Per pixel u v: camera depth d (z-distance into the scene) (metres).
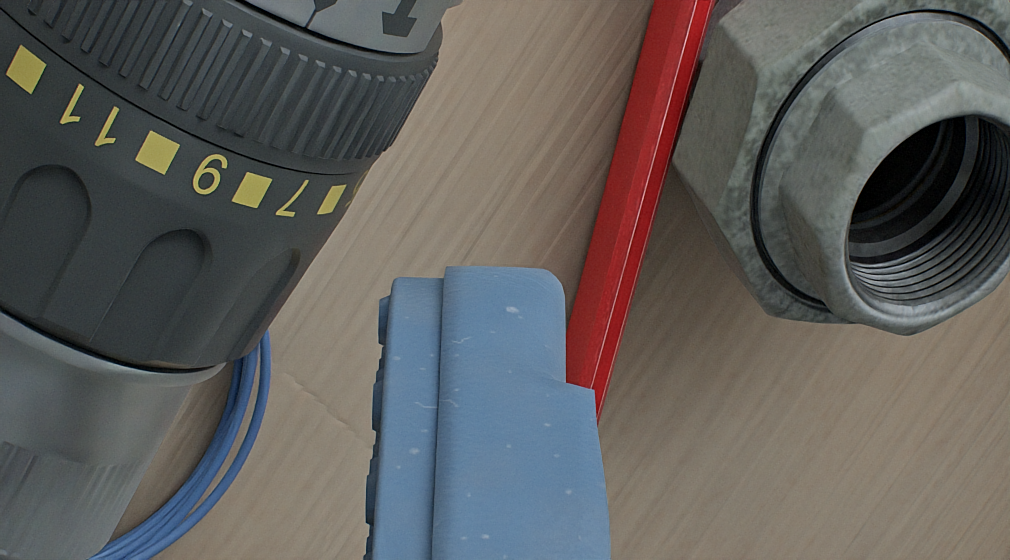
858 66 0.566
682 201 0.625
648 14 0.597
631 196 0.601
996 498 0.713
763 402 0.664
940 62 0.563
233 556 0.624
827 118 0.564
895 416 0.684
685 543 0.677
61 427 0.311
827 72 0.565
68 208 0.296
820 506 0.689
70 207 0.296
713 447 0.665
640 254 0.607
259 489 0.618
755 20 0.573
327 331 0.604
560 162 0.606
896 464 0.692
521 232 0.612
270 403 0.607
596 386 0.621
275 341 0.600
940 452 0.696
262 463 0.615
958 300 0.584
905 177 0.606
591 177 0.612
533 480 0.166
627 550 0.670
